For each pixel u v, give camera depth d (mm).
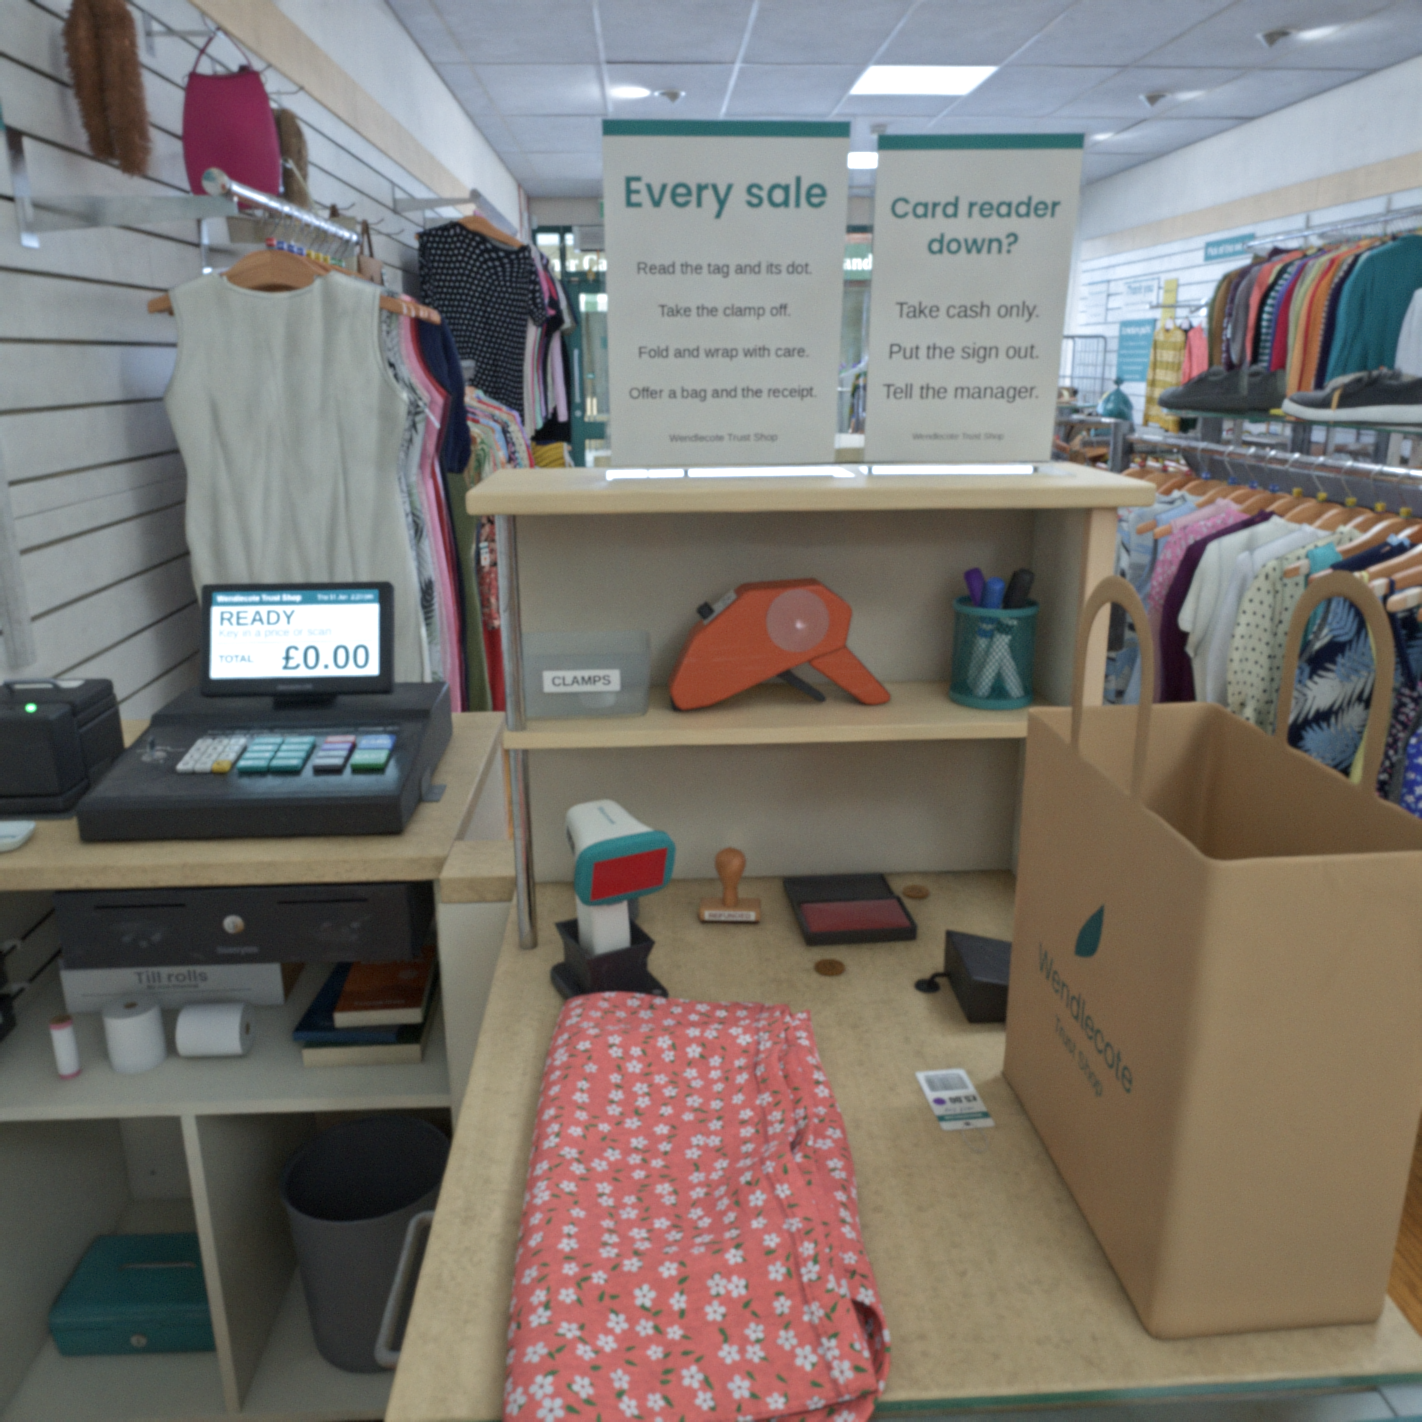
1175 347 7254
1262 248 6177
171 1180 2007
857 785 1286
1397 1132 660
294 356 2040
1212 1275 678
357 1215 1804
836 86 5833
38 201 1769
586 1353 646
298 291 2014
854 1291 682
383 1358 800
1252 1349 681
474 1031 1367
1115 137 7239
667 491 1009
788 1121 824
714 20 4673
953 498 1022
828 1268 687
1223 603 2286
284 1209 1810
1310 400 2530
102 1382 1650
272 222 2563
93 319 1993
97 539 1994
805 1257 696
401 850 1388
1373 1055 645
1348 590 713
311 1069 1534
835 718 1124
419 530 2278
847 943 1156
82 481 1944
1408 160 5297
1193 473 3519
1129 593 690
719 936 1176
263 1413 1601
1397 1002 637
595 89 5869
